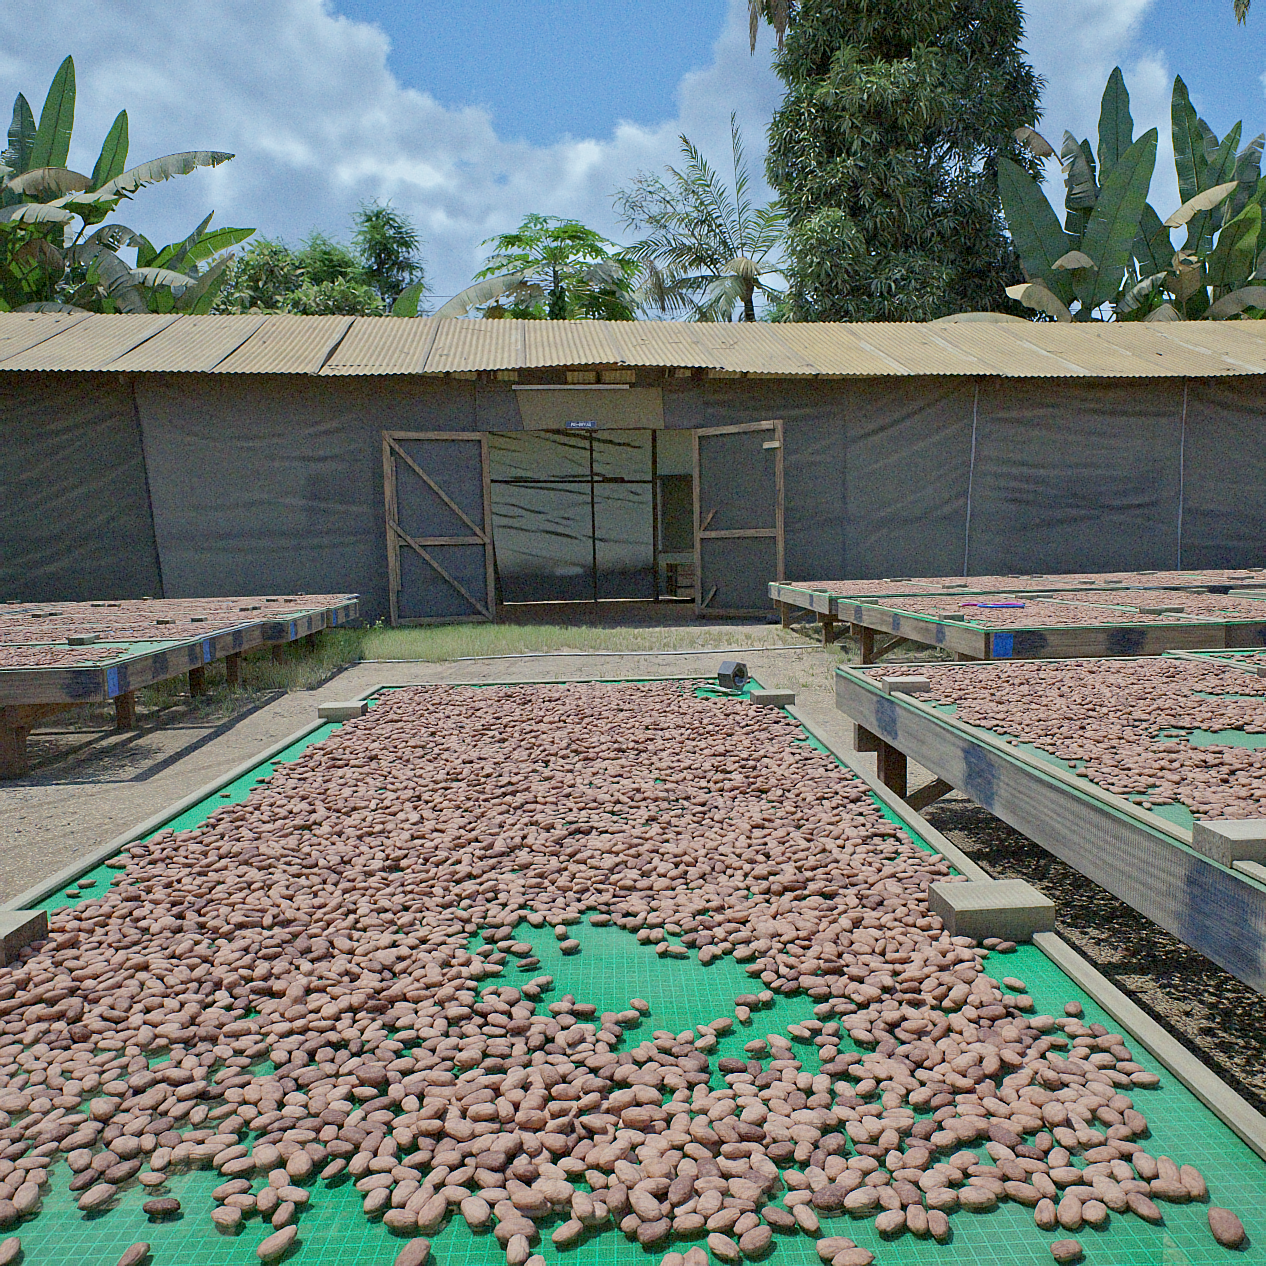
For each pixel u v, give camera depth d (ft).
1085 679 9.289
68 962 3.226
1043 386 37.537
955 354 38.832
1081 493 38.007
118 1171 2.155
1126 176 61.168
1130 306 62.316
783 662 23.052
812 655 24.243
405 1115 2.343
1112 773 5.636
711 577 36.241
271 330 38.856
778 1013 2.872
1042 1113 2.290
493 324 41.133
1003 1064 2.535
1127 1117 2.263
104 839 9.961
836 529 37.200
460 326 40.492
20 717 12.623
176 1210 2.049
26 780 12.718
